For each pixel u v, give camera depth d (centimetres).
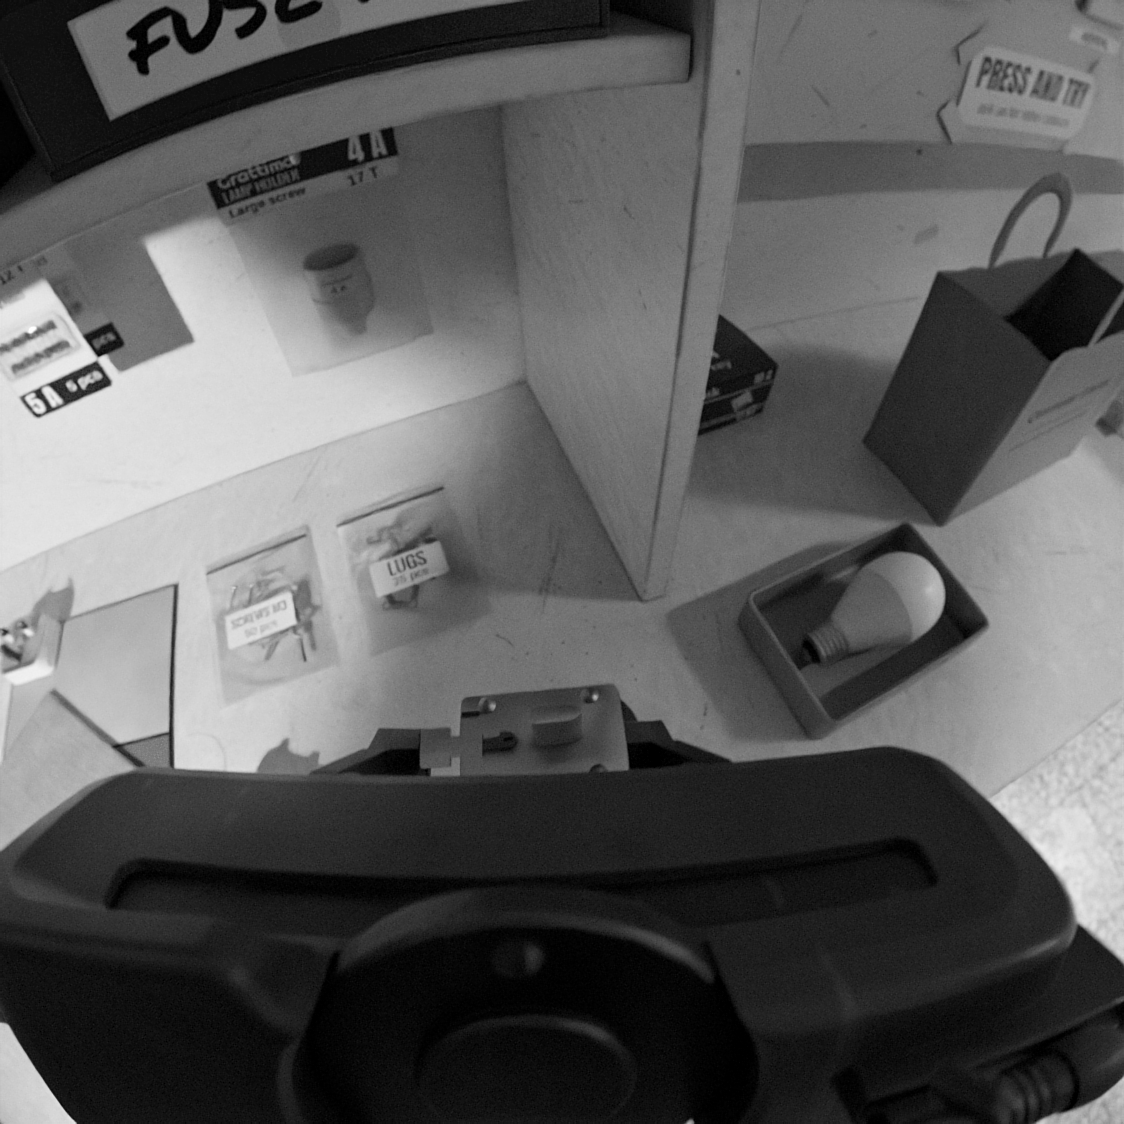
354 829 10.7
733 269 51.0
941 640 38.3
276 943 6.9
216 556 46.0
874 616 34.8
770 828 10.4
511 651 40.3
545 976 6.8
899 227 51.8
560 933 6.7
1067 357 30.5
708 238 19.7
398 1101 7.2
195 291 36.4
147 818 10.4
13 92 9.2
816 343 56.2
